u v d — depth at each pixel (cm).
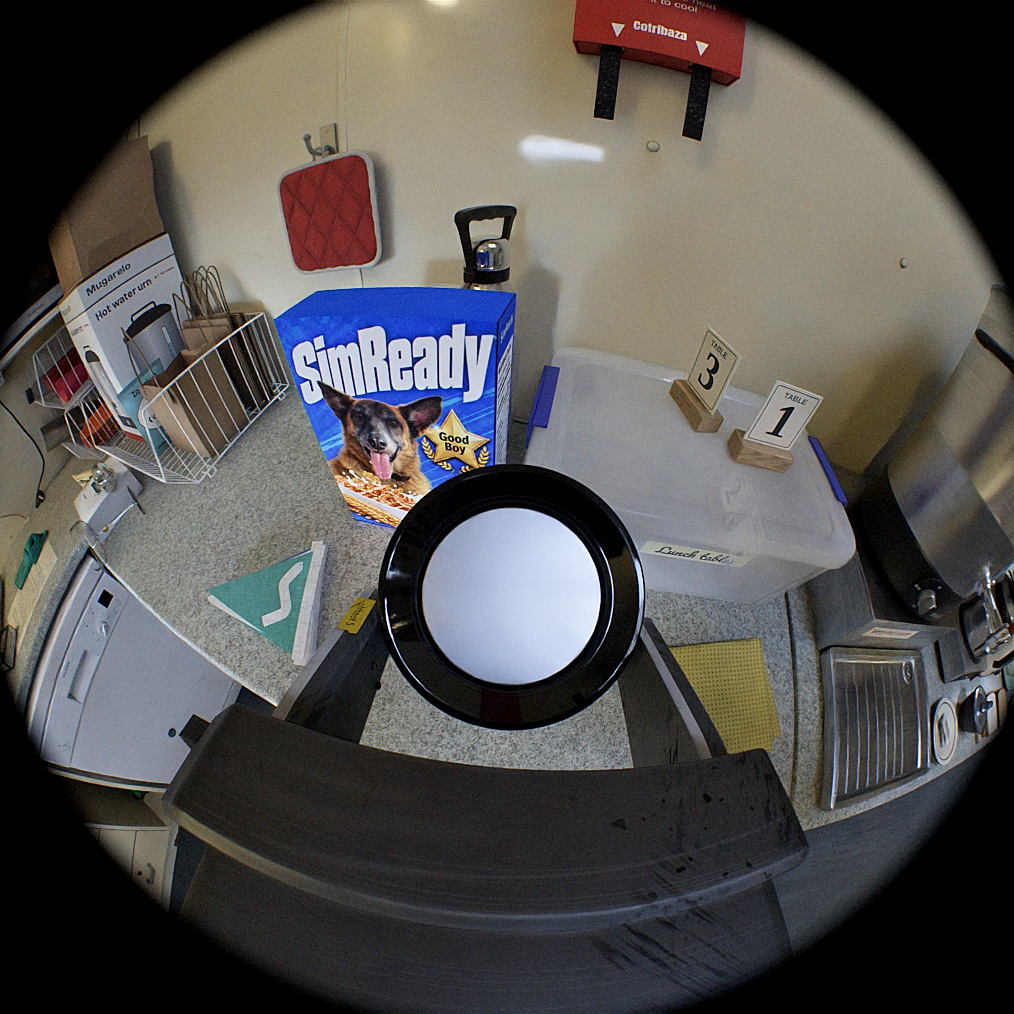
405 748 30.8
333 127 26.7
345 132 27.7
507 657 9.5
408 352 25.9
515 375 45.9
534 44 16.8
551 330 49.6
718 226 30.9
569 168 30.5
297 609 37.4
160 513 45.7
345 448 36.5
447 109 25.6
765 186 24.1
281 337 25.8
